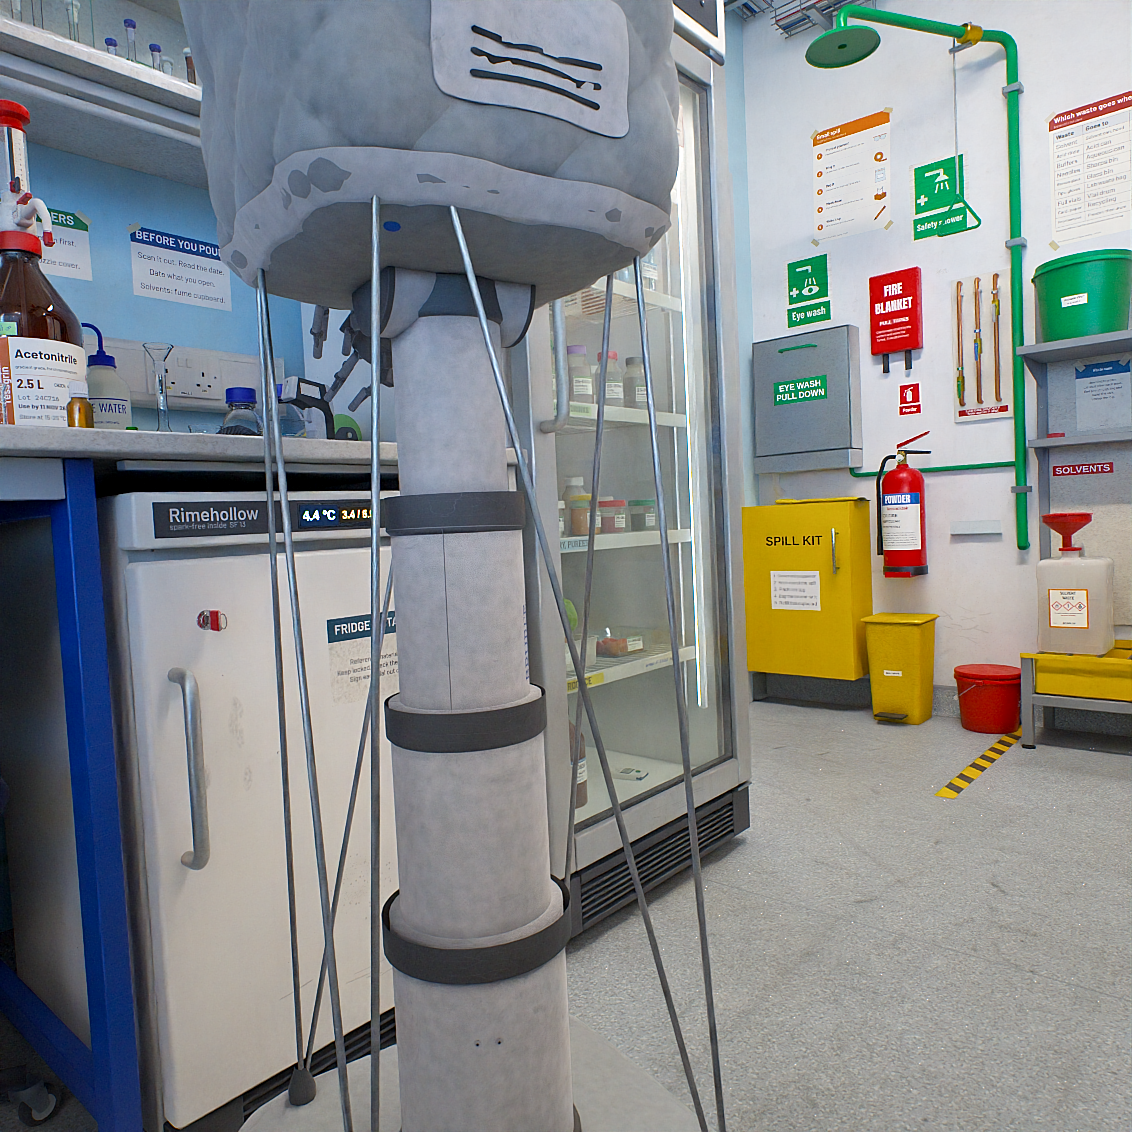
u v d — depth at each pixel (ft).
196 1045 3.286
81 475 3.051
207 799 3.323
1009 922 5.063
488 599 2.339
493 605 2.348
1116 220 8.628
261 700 3.498
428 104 1.834
